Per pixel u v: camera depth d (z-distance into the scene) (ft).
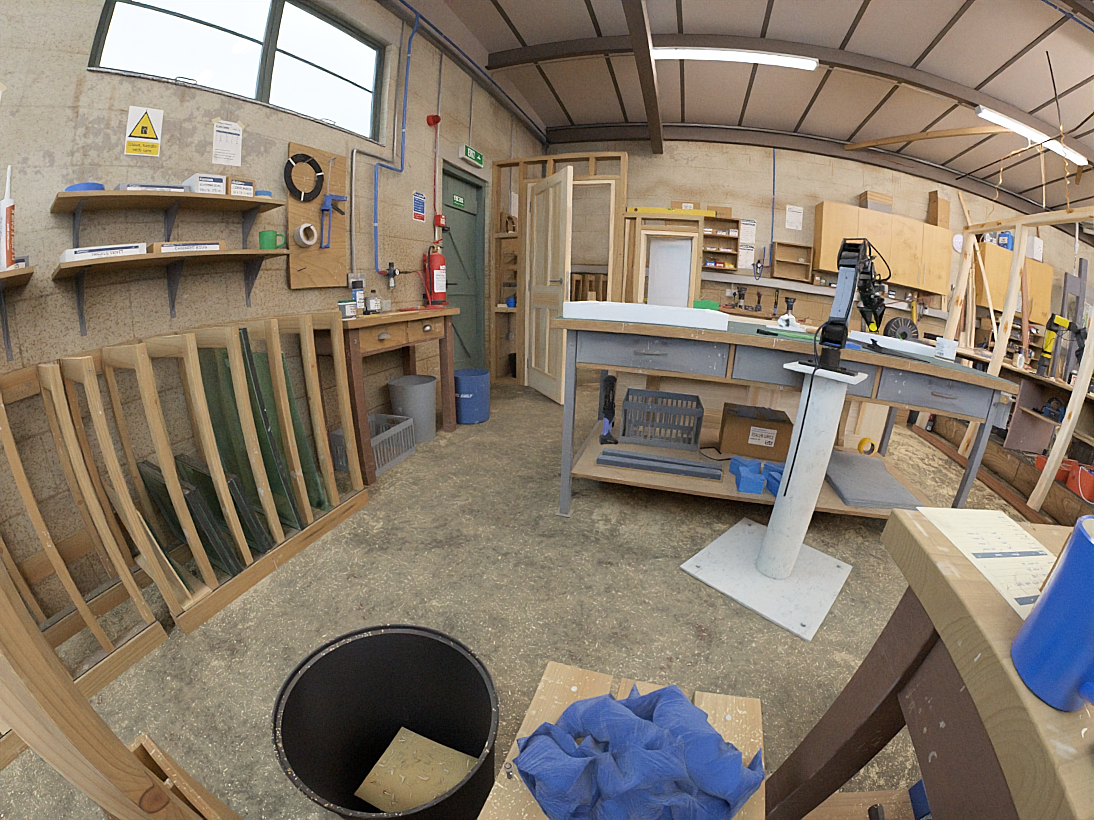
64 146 1.748
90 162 2.135
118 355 2.663
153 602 3.192
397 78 6.363
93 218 2.436
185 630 2.912
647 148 13.884
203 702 2.305
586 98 12.066
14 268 1.501
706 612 3.836
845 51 6.161
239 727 2.207
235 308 4.716
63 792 0.916
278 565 4.201
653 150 13.334
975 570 0.679
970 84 4.795
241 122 3.831
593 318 4.681
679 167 13.781
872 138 10.101
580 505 6.012
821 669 2.920
